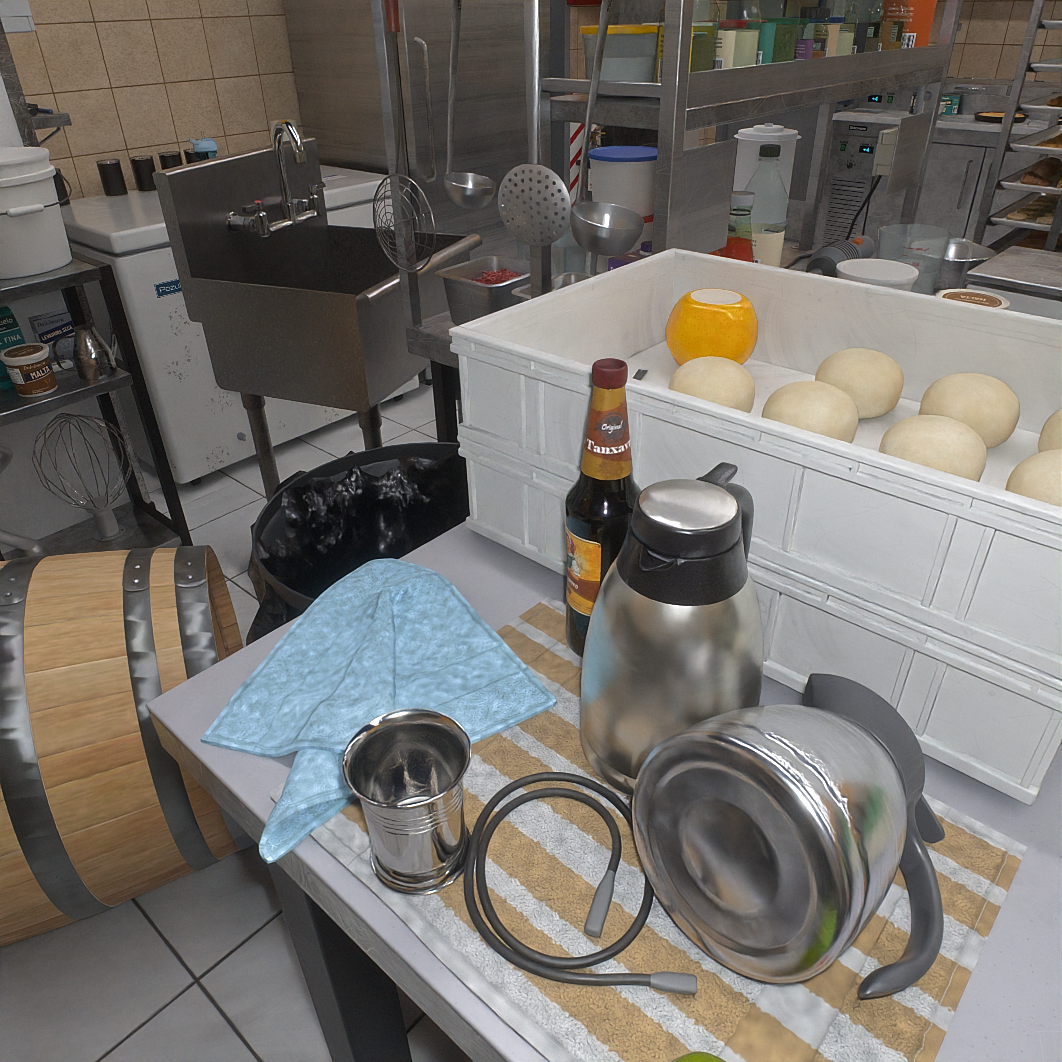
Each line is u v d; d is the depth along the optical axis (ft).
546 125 3.849
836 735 1.589
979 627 1.867
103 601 4.279
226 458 9.447
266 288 5.653
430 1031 4.393
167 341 8.430
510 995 1.627
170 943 4.836
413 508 4.486
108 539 7.845
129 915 4.988
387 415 11.014
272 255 6.604
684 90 3.337
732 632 1.773
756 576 2.223
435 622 2.618
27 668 3.965
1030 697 1.838
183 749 2.265
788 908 1.473
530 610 2.661
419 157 9.909
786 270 3.131
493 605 2.708
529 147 3.836
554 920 1.760
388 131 4.499
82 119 9.138
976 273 4.710
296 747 2.112
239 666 2.480
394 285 5.630
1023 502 1.678
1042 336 2.633
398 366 6.114
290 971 4.684
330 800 1.973
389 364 5.989
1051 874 1.839
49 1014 4.492
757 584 2.269
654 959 1.683
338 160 10.837
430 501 4.534
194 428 9.009
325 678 2.404
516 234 4.094
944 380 2.661
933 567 1.875
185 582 4.472
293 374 5.964
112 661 4.094
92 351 6.769
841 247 5.505
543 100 3.778
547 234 4.016
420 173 10.005
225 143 10.438
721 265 3.289
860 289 2.960
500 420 2.700
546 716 2.265
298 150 5.753
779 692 2.344
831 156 14.608
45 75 8.724
